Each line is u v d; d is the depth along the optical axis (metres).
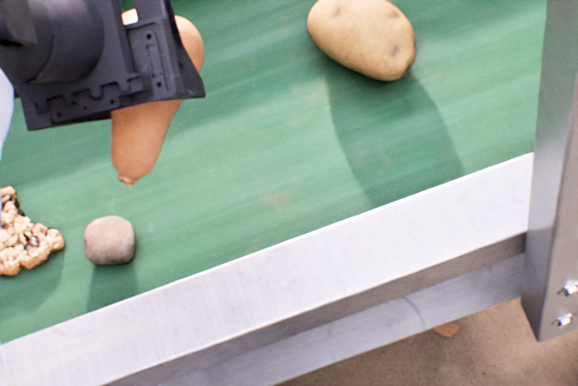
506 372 1.665
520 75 0.926
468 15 0.955
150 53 0.700
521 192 0.833
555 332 0.933
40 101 0.714
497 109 0.917
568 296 0.830
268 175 0.926
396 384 1.683
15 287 0.923
